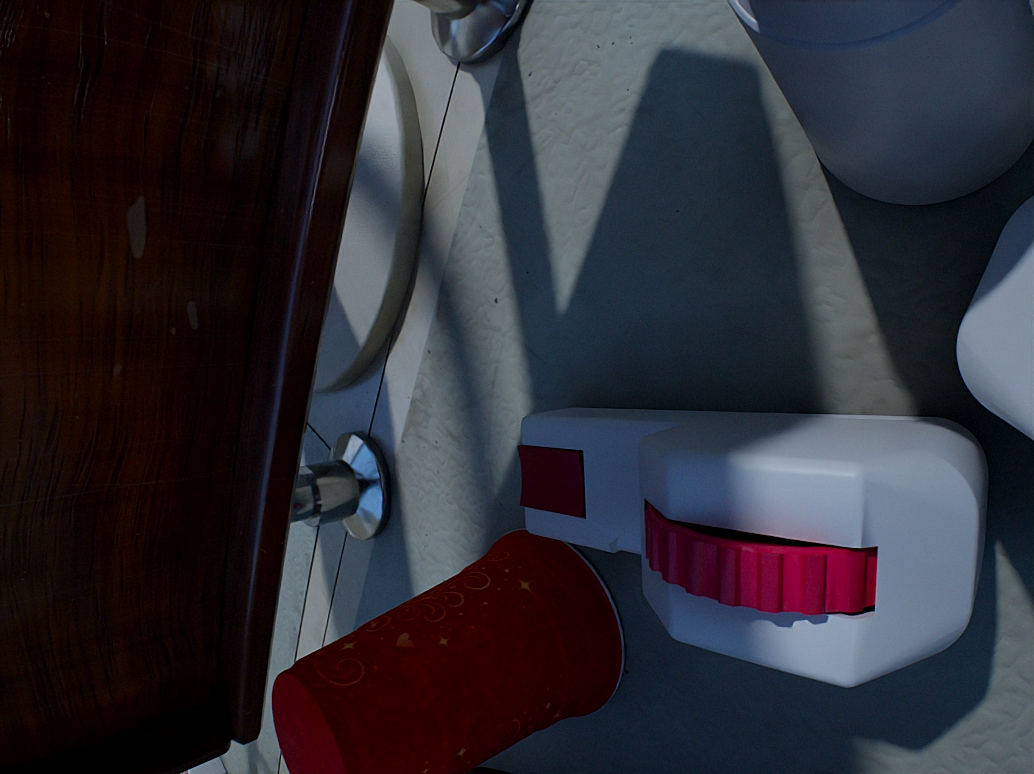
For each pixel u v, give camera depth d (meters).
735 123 0.165
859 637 0.090
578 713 0.212
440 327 0.267
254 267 0.151
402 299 0.286
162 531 0.169
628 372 0.198
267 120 0.135
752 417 0.153
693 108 0.174
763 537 0.109
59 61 0.098
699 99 0.172
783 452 0.102
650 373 0.192
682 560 0.106
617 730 0.213
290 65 0.132
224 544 0.188
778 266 0.161
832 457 0.095
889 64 0.076
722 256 0.172
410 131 0.263
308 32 0.128
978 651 0.131
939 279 0.133
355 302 0.285
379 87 0.263
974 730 0.131
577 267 0.210
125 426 0.146
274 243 0.146
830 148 0.120
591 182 0.202
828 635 0.093
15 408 0.123
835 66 0.080
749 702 0.176
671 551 0.108
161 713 0.203
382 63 0.264
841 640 0.091
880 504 0.089
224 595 0.198
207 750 0.203
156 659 0.189
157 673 0.192
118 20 0.102
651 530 0.115
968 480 0.093
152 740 0.195
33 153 0.103
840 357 0.151
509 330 0.236
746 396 0.170
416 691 0.158
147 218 0.126
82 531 0.149
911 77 0.079
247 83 0.127
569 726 0.230
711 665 0.184
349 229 0.274
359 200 0.269
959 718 0.133
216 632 0.204
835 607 0.091
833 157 0.125
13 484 0.130
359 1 0.118
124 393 0.141
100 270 0.124
